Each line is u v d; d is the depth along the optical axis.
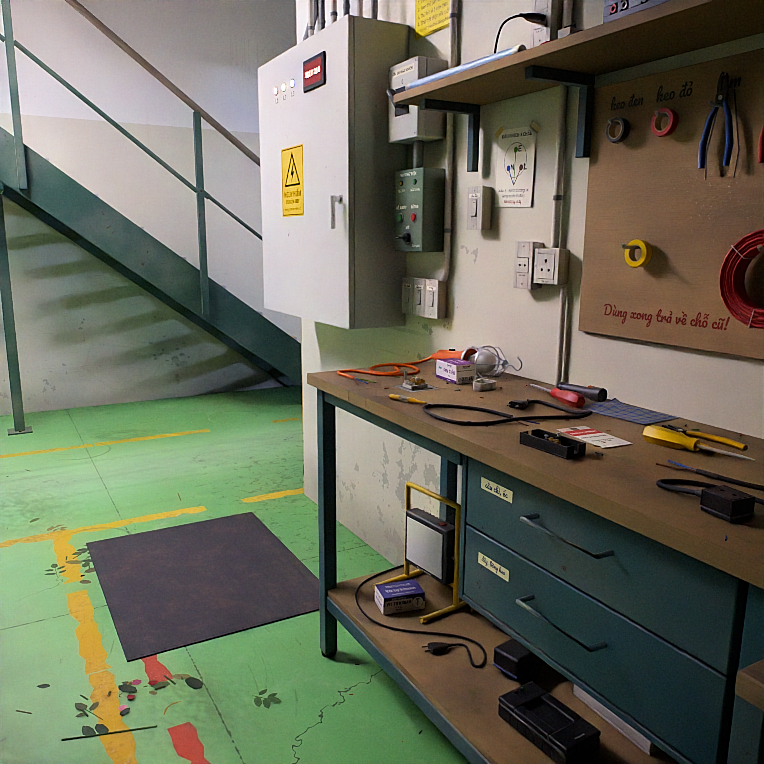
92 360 5.083
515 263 1.831
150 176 5.049
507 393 1.695
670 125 1.382
